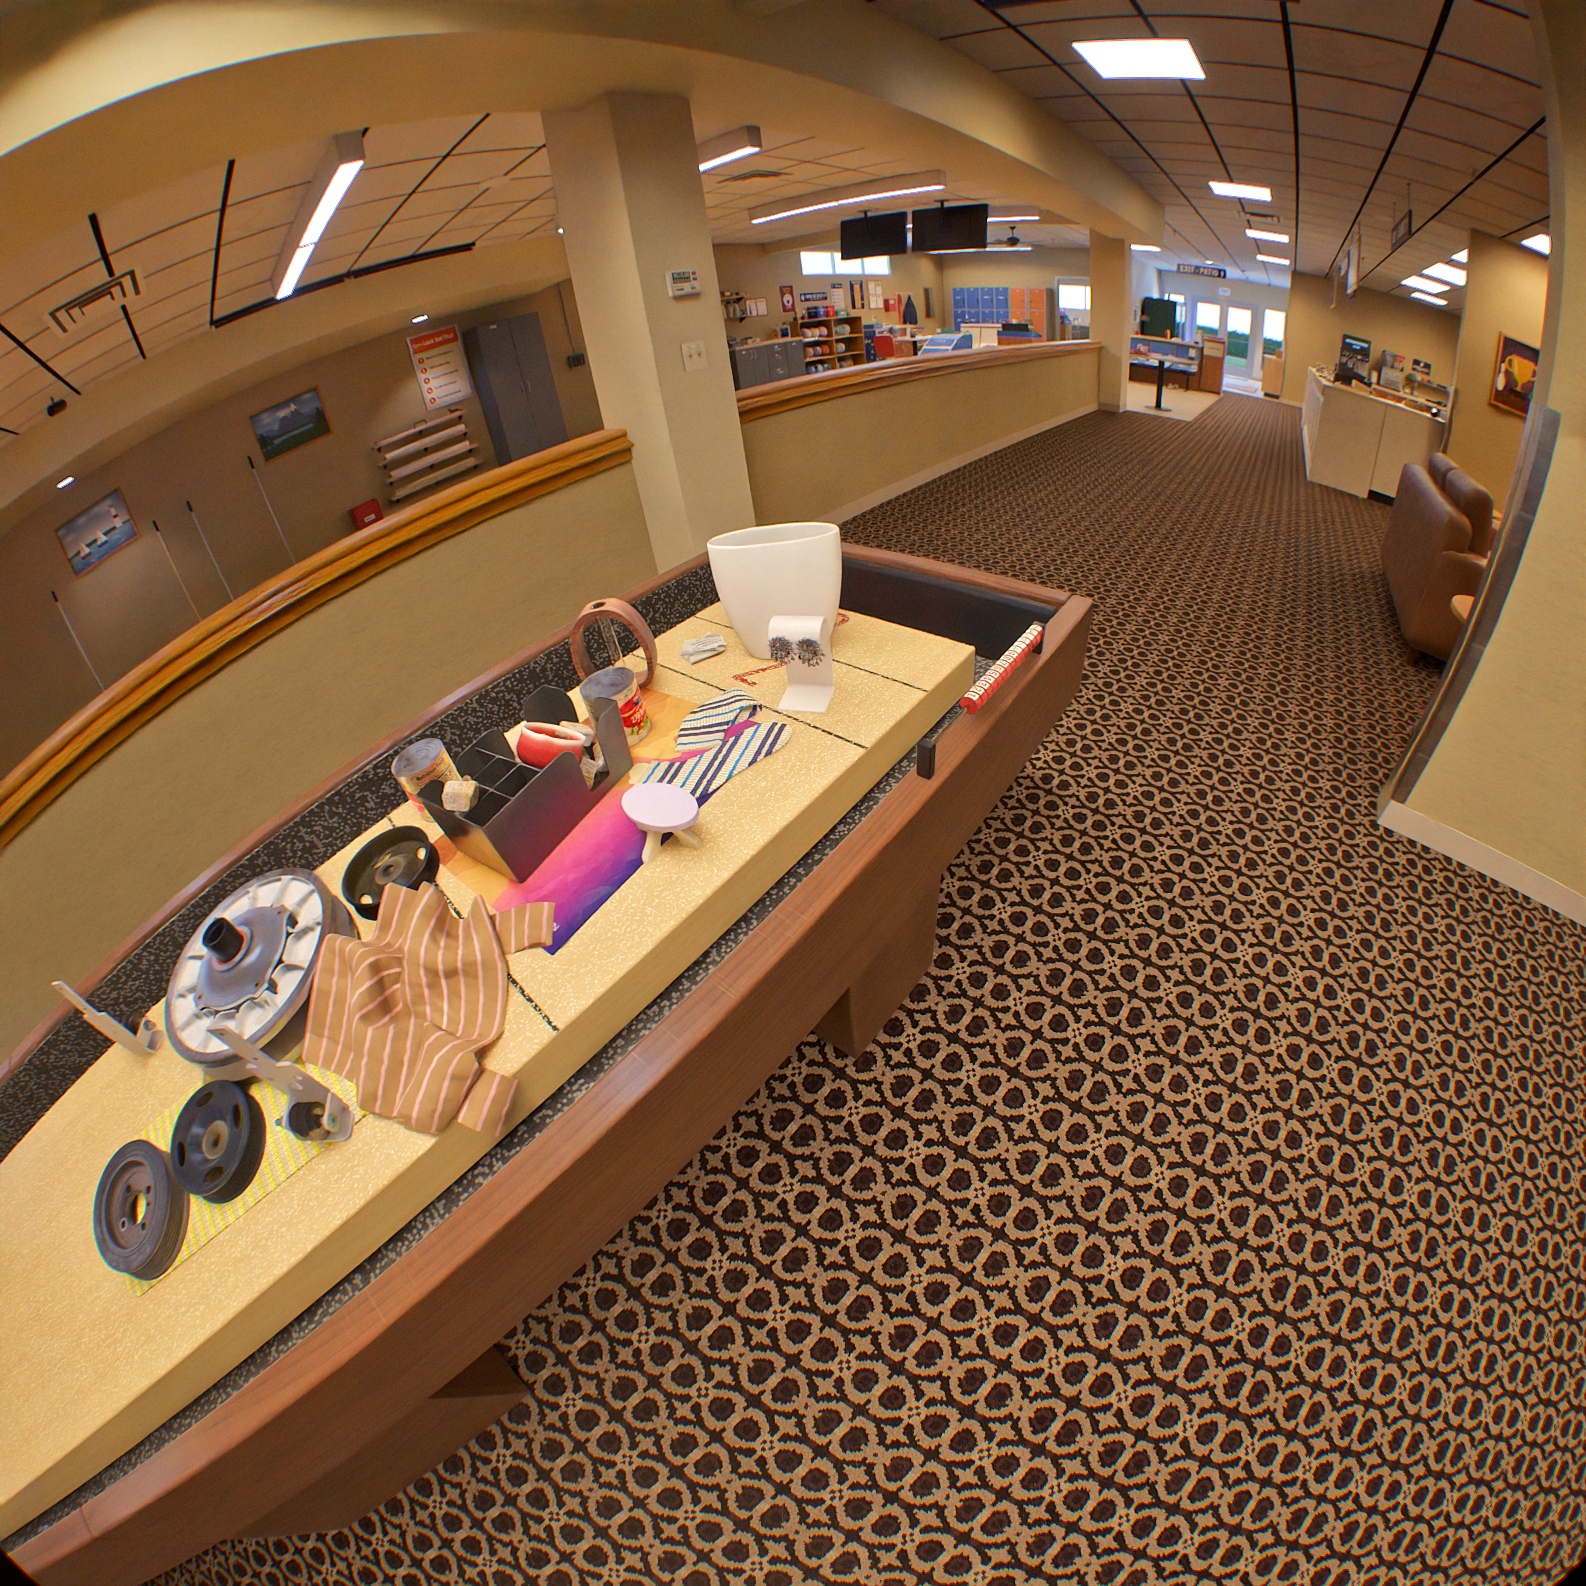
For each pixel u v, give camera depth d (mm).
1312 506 3587
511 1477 555
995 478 4098
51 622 3199
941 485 4029
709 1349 776
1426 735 1175
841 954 625
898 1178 995
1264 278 8831
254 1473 169
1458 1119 742
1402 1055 905
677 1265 899
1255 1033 1061
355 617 1747
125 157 371
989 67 1811
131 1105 430
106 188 414
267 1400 203
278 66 435
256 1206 372
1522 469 698
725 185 3989
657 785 696
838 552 877
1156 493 3732
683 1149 523
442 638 2037
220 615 1392
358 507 5593
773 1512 534
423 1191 448
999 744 780
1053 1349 703
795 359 8955
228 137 575
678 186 1616
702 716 875
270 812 1701
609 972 579
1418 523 1871
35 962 1009
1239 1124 927
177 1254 306
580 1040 561
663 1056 457
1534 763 933
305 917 595
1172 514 3388
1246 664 2073
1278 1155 854
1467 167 962
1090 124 2469
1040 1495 499
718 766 791
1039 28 1316
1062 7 1098
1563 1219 430
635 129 1377
